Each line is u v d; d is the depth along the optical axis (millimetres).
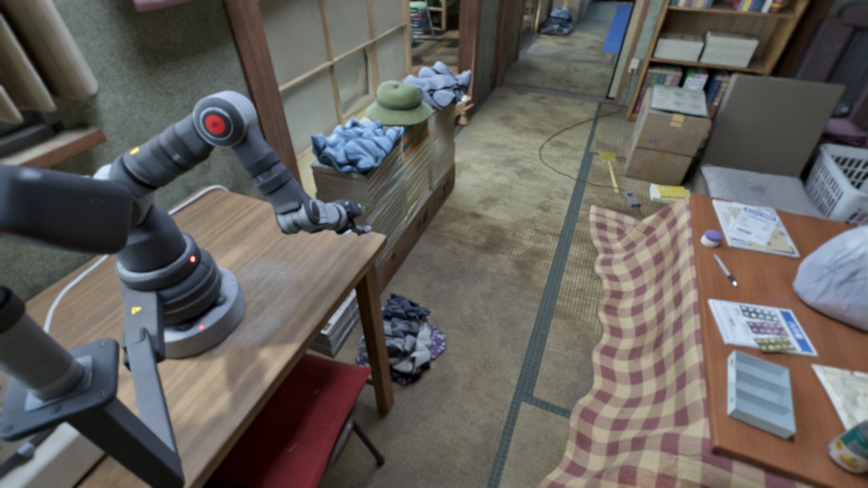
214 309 660
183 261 594
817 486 824
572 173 2421
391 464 1202
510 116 3025
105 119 793
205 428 562
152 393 446
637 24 2821
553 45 4379
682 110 2084
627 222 2034
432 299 1683
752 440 876
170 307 596
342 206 689
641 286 1641
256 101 1113
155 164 498
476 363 1457
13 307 231
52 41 634
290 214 536
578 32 4768
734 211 1475
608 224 1999
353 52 1521
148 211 565
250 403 589
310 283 768
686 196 2173
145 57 831
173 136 483
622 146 2672
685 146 2149
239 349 658
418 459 1213
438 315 1620
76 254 808
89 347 300
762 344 1048
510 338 1537
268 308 722
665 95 2234
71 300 737
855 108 2483
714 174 2100
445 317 1613
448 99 1727
